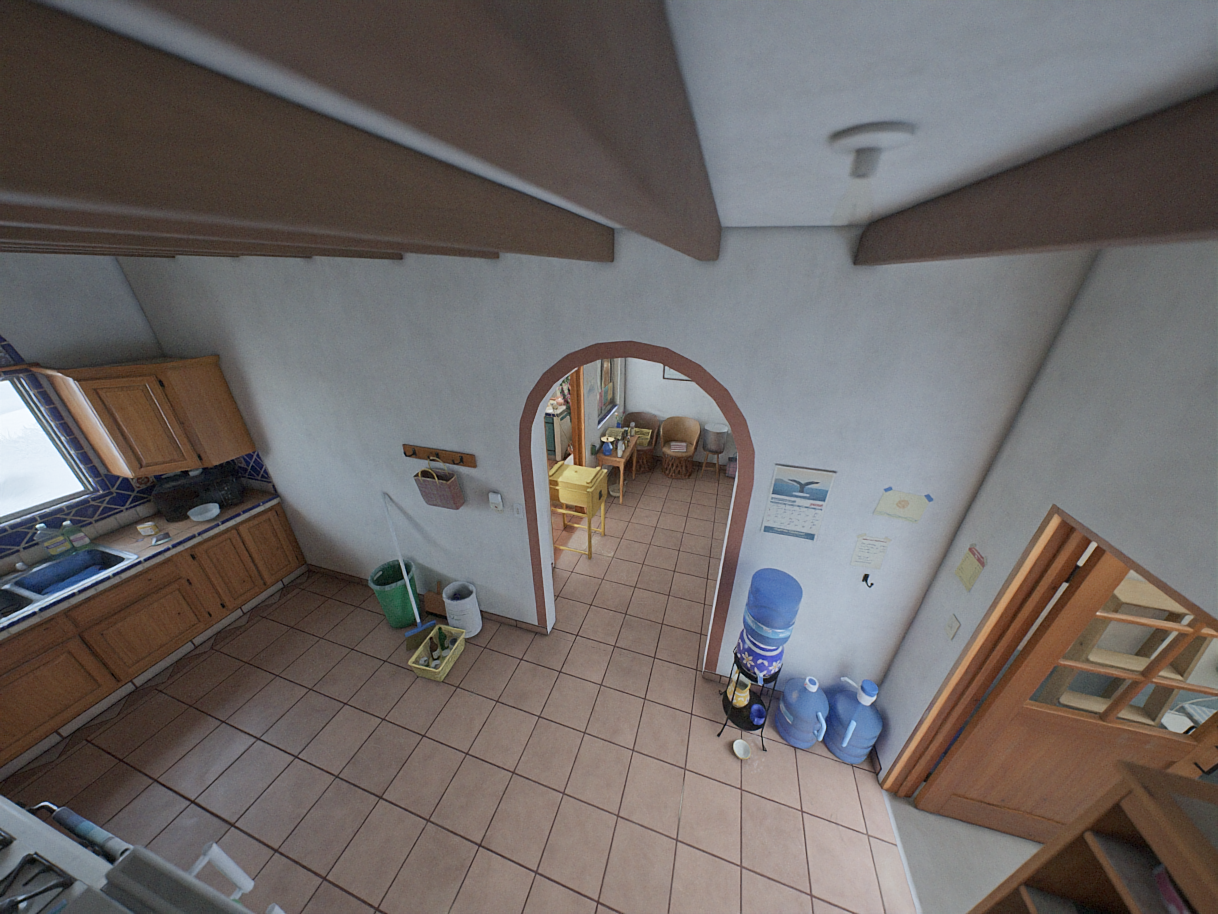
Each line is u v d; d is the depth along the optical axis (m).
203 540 2.963
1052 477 1.416
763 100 0.456
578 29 0.160
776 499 2.093
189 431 2.821
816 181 0.836
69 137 0.323
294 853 1.965
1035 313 1.472
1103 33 0.323
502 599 3.150
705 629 3.250
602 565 3.943
